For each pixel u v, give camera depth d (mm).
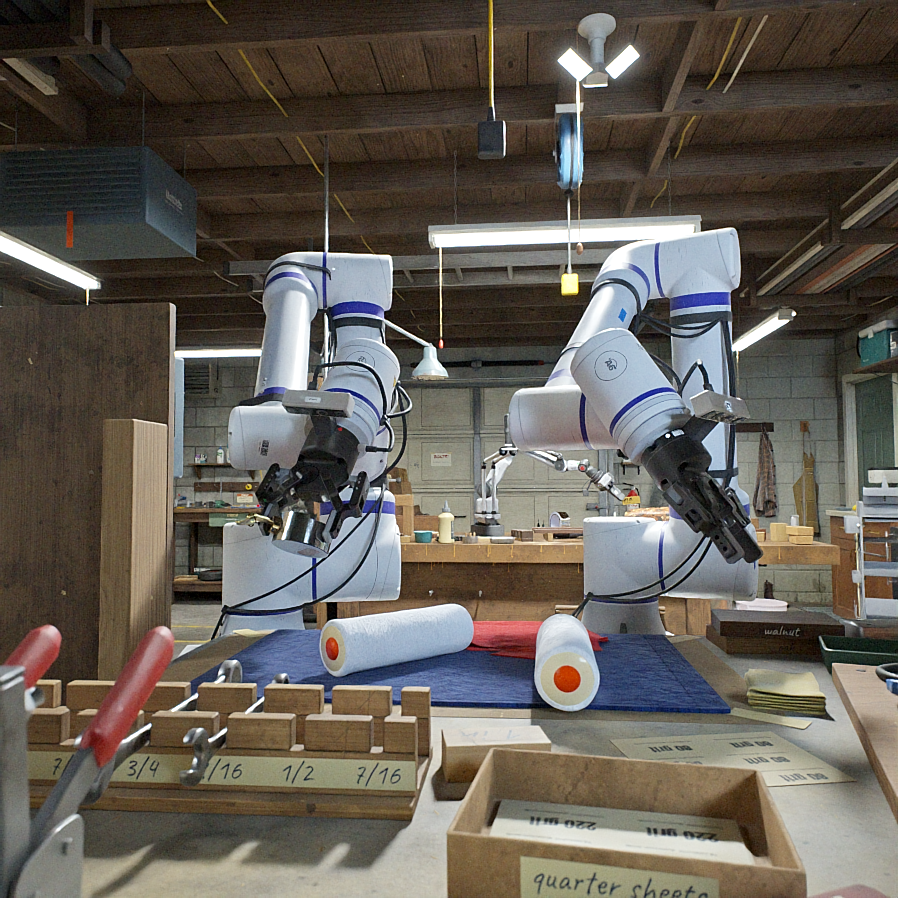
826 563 2863
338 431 1017
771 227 4584
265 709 565
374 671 818
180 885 395
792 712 685
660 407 935
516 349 7489
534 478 7389
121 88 2229
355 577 1491
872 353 5720
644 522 1601
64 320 1000
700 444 926
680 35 2543
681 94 2871
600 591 1606
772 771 544
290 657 887
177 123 3064
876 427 6504
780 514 7166
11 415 1000
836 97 2814
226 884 396
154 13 2439
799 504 7136
